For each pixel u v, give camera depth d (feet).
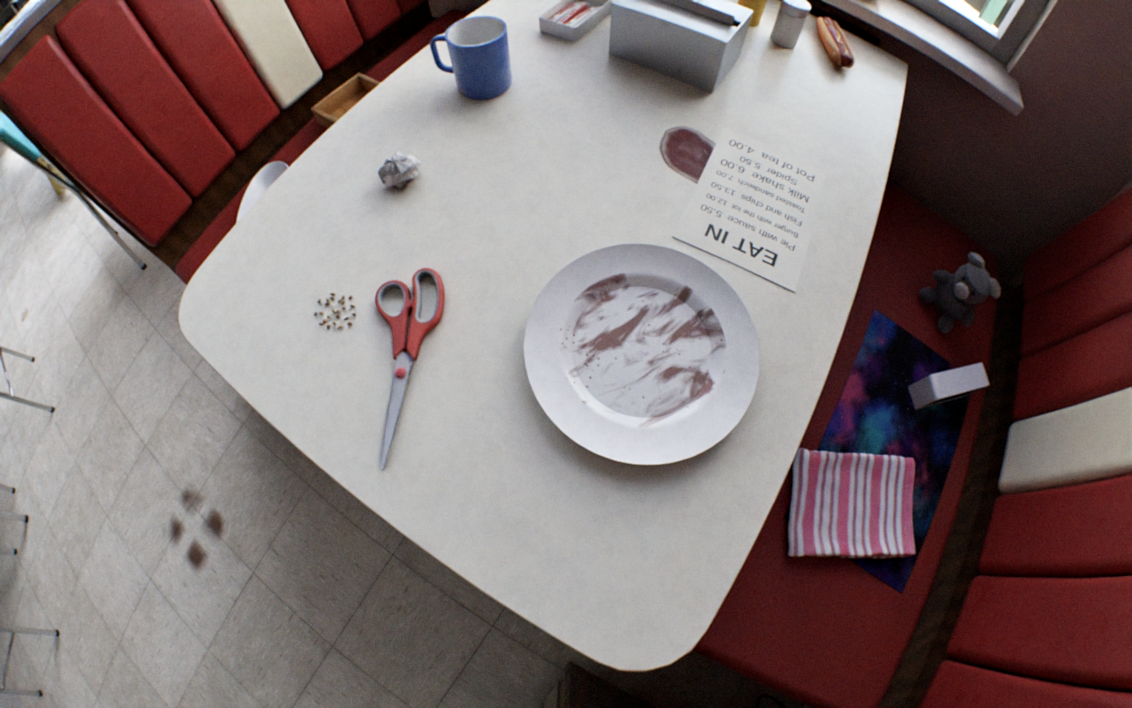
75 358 4.195
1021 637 1.287
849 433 2.281
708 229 1.676
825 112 1.946
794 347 1.508
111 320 4.368
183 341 4.233
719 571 1.261
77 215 5.121
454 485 1.366
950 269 2.666
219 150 2.765
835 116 1.938
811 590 2.010
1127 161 1.629
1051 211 2.443
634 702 2.799
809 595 2.001
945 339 2.477
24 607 2.988
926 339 2.479
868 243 1.664
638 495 1.348
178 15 1.949
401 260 1.651
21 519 3.299
